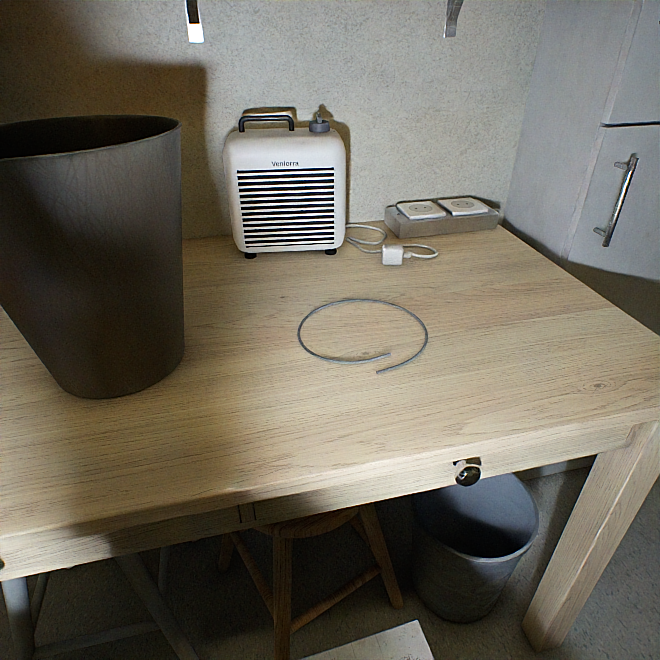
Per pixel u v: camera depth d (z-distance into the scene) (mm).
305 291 814
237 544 1025
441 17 897
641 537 1235
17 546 445
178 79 853
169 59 833
